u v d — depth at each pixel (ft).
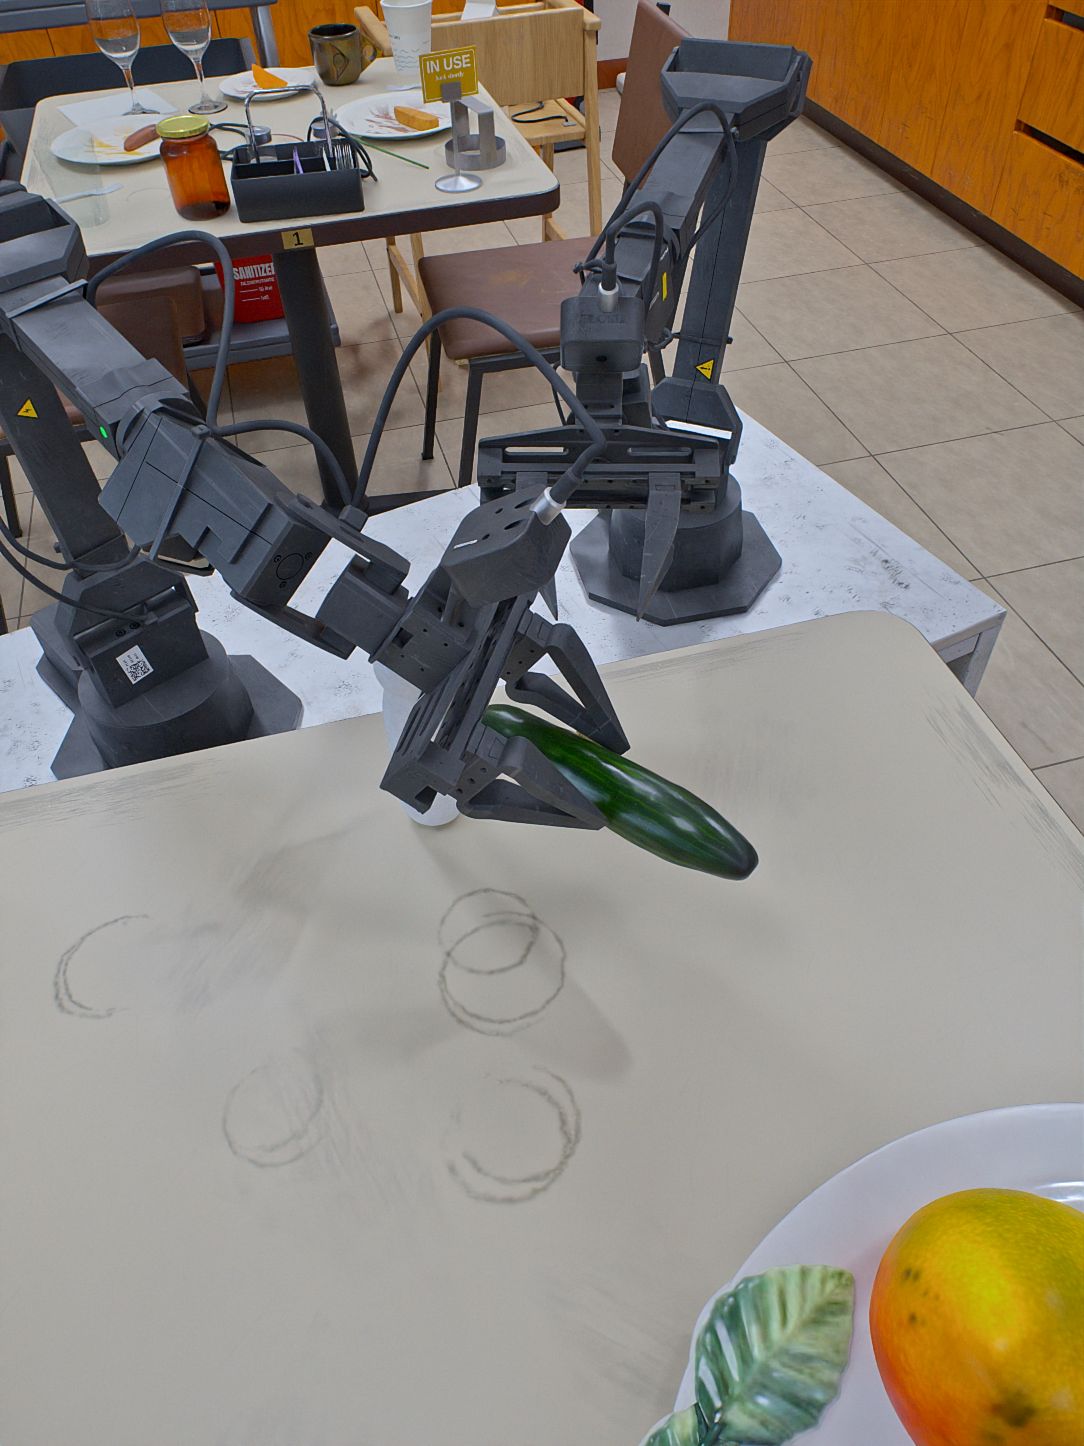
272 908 2.107
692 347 3.091
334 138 5.264
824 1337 1.486
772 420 7.946
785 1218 1.579
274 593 1.647
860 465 7.483
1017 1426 1.100
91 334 1.832
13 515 7.129
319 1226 1.681
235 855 2.202
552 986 1.962
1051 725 5.686
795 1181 1.702
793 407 8.064
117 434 1.706
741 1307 1.490
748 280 9.636
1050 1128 1.662
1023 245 9.533
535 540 1.431
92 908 2.123
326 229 4.598
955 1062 1.831
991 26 9.009
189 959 2.032
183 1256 1.658
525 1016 1.922
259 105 5.766
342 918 2.084
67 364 1.781
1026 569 6.610
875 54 10.697
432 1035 1.903
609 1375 1.523
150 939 2.067
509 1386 1.518
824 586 3.411
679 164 2.495
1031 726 5.687
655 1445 1.378
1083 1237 1.221
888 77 10.569
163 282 8.613
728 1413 1.403
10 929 2.095
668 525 2.021
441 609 1.610
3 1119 1.824
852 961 1.975
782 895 2.083
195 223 4.622
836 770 2.302
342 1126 1.793
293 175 4.487
